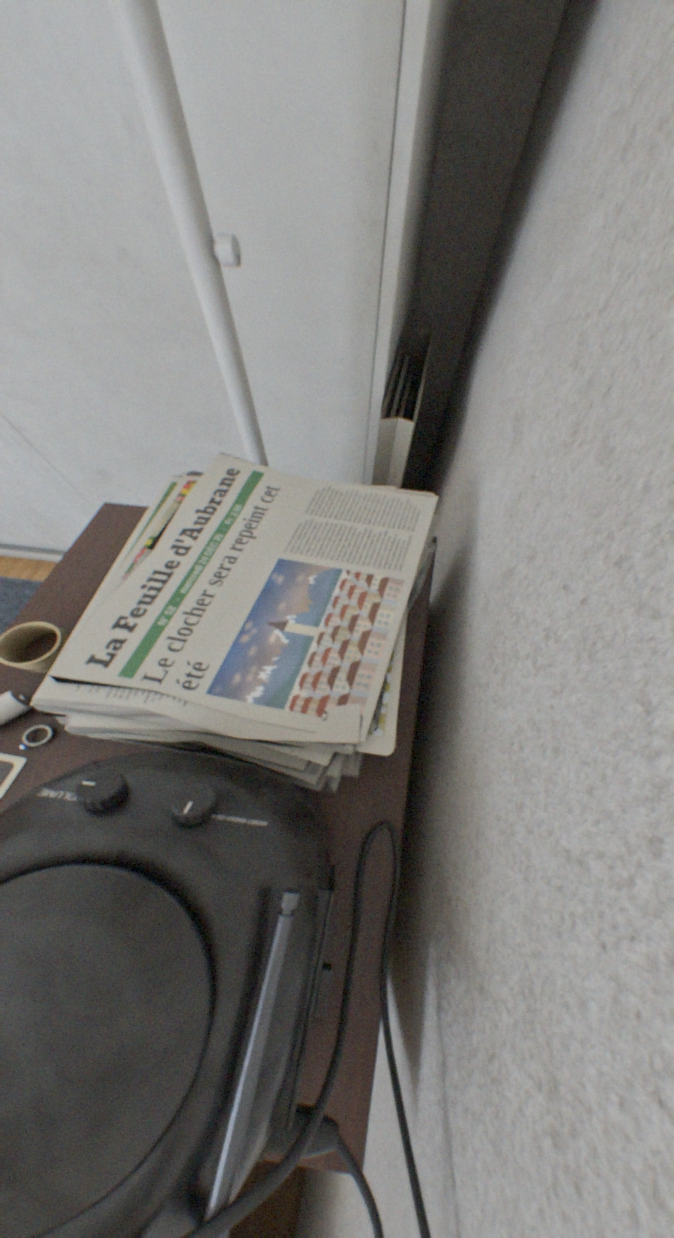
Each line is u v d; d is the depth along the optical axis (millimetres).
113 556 440
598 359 205
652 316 164
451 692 367
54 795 203
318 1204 497
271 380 596
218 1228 128
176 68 329
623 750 128
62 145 381
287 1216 684
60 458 837
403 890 393
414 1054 263
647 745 118
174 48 319
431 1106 219
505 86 594
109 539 452
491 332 572
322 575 338
